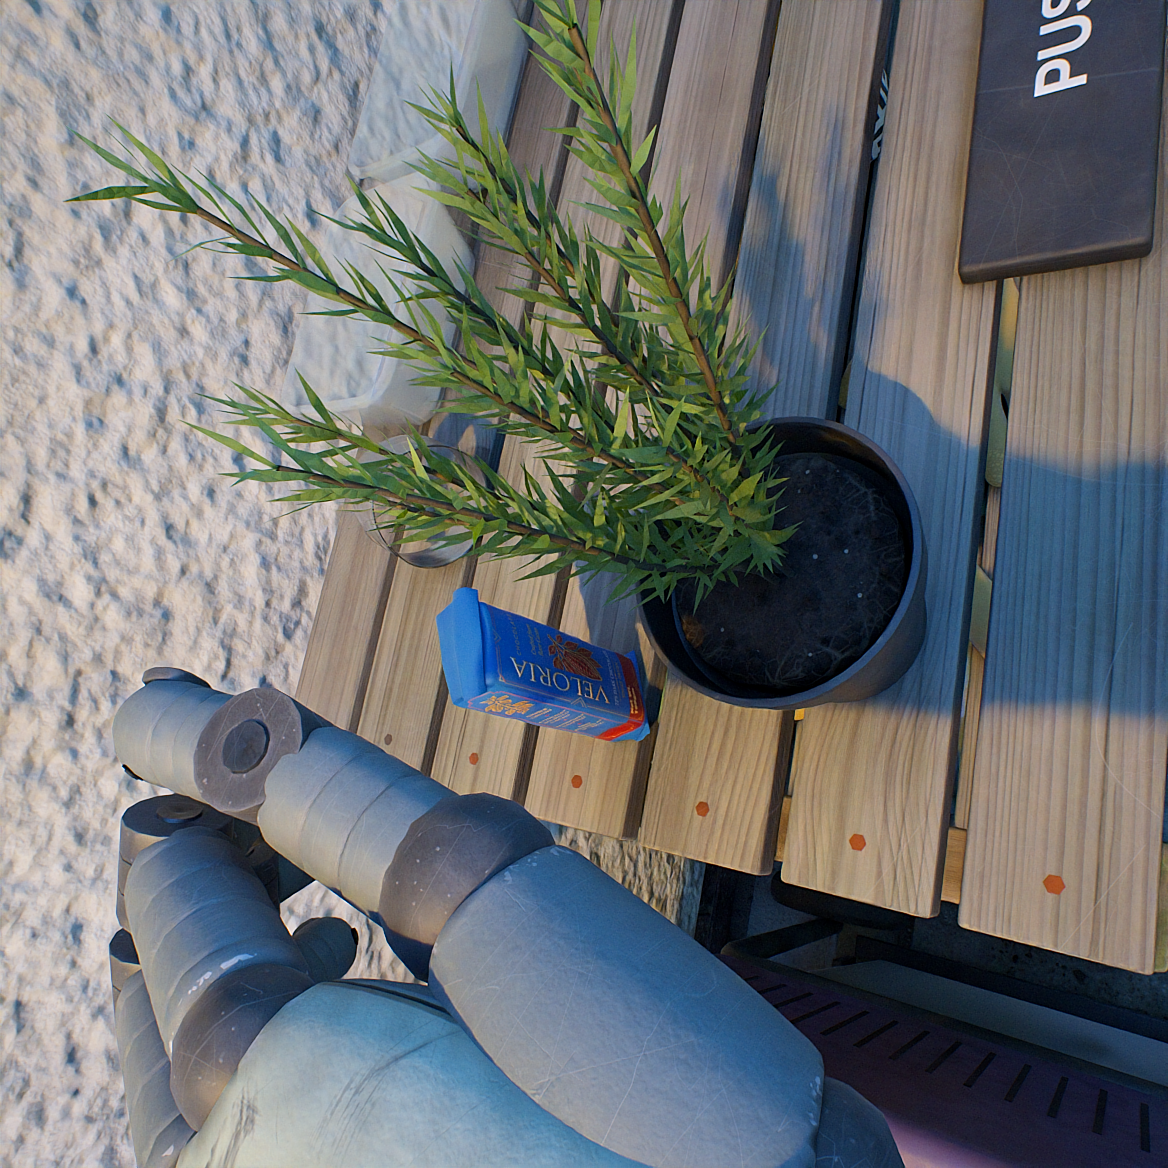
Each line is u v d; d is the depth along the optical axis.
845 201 0.370
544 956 0.078
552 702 0.297
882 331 0.343
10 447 0.400
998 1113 0.406
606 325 0.183
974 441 0.310
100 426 0.434
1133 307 0.291
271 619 0.526
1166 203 0.294
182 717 0.113
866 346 0.345
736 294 0.390
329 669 0.484
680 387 0.161
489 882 0.087
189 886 0.104
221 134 0.480
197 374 0.477
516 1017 0.075
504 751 0.396
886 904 0.285
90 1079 0.445
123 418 0.444
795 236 0.380
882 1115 0.076
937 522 0.310
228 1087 0.078
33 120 0.401
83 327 0.424
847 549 0.250
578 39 0.094
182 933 0.096
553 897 0.084
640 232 0.128
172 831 0.117
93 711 0.438
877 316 0.346
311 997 0.083
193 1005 0.087
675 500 0.187
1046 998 0.901
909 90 0.366
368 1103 0.072
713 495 0.150
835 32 0.398
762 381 0.369
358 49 0.557
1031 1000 0.908
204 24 0.468
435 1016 0.080
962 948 1.009
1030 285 0.313
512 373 0.468
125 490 0.447
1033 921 0.260
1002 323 0.643
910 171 0.355
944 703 0.292
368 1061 0.075
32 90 0.400
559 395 0.438
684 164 0.431
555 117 0.503
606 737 0.351
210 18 0.471
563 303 0.164
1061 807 0.264
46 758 0.420
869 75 0.381
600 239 0.452
